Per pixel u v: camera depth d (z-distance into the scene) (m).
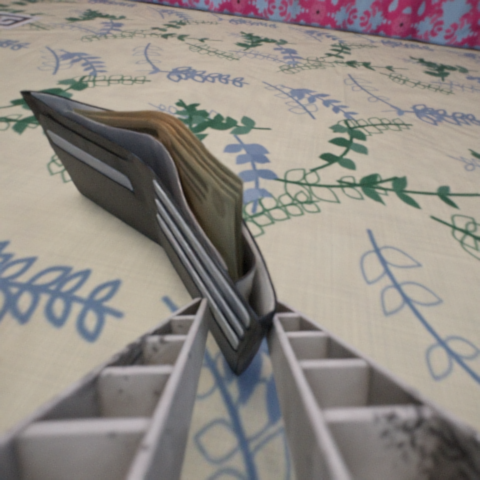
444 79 0.419
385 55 0.482
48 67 0.337
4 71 0.320
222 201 0.071
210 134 0.260
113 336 0.131
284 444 0.108
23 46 0.378
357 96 0.349
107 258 0.160
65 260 0.157
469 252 0.184
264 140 0.260
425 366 0.132
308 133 0.276
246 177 0.220
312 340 0.065
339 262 0.170
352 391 0.052
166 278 0.154
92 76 0.329
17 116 0.256
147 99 0.299
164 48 0.417
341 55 0.462
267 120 0.288
